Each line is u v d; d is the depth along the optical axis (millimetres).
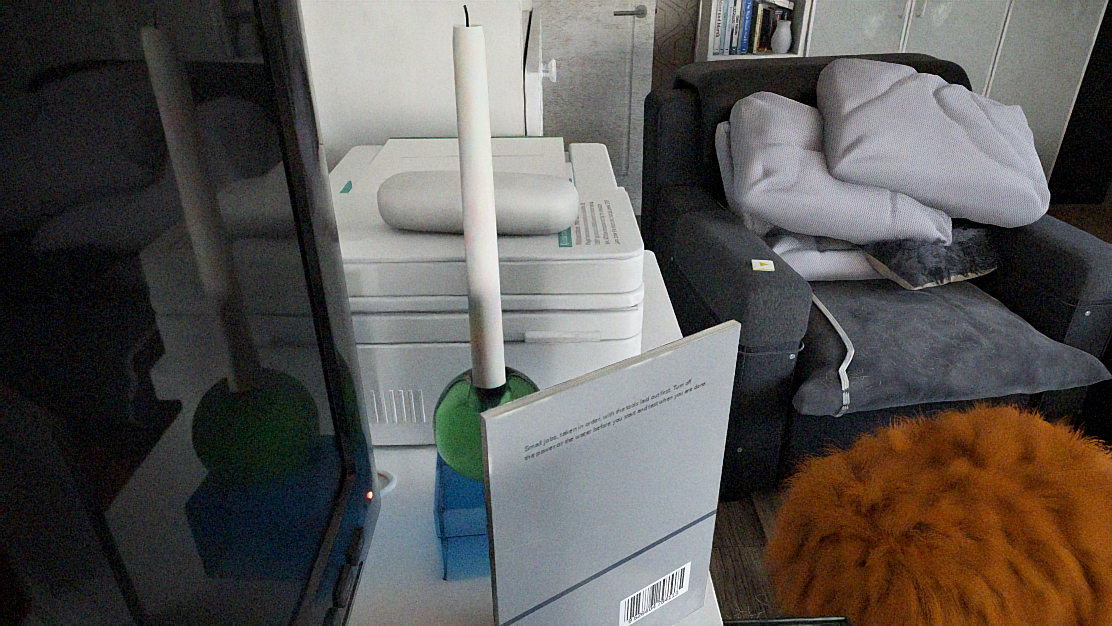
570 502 348
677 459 383
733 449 1579
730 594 1470
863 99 1665
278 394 305
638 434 356
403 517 537
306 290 342
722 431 396
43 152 164
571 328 552
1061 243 1581
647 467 371
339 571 365
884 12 2884
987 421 1321
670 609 443
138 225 202
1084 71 3008
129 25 199
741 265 1476
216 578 246
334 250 364
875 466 1233
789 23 2963
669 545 413
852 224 1623
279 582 303
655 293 776
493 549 333
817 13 2881
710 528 431
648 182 2043
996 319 1566
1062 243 1579
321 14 823
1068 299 1559
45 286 164
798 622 675
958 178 1589
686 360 353
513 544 337
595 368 570
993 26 2918
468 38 353
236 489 263
